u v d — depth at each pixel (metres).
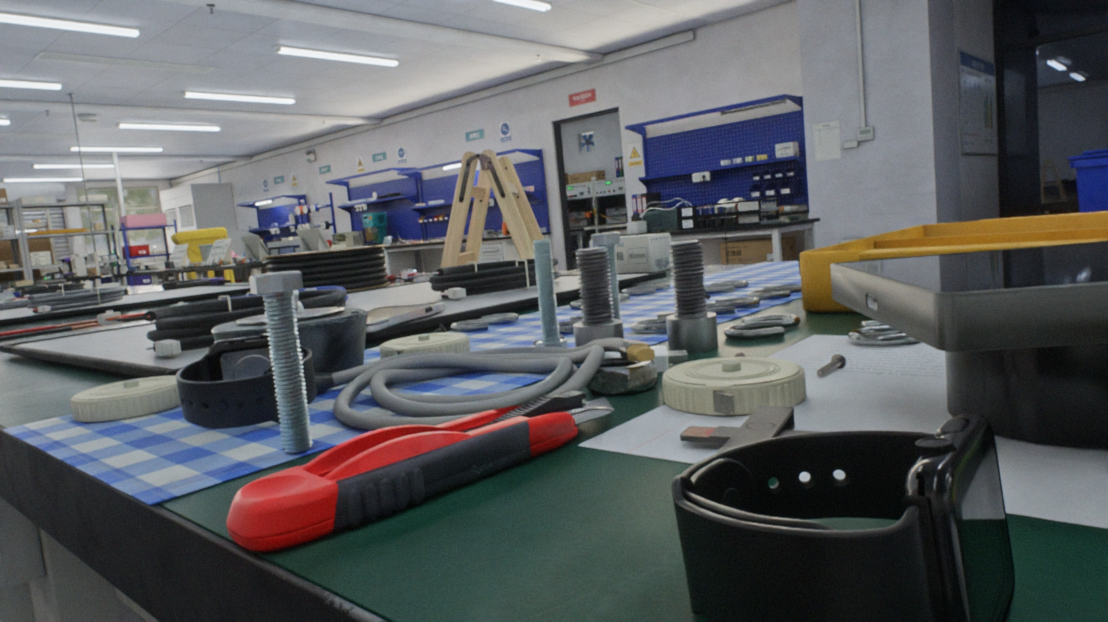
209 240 10.928
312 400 0.367
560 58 7.796
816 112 5.926
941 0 5.550
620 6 6.309
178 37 6.000
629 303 0.707
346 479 0.214
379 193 11.161
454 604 0.166
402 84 8.650
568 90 8.497
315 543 0.207
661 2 6.306
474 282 0.835
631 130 7.647
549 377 0.347
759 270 0.931
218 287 1.740
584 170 12.464
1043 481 0.202
